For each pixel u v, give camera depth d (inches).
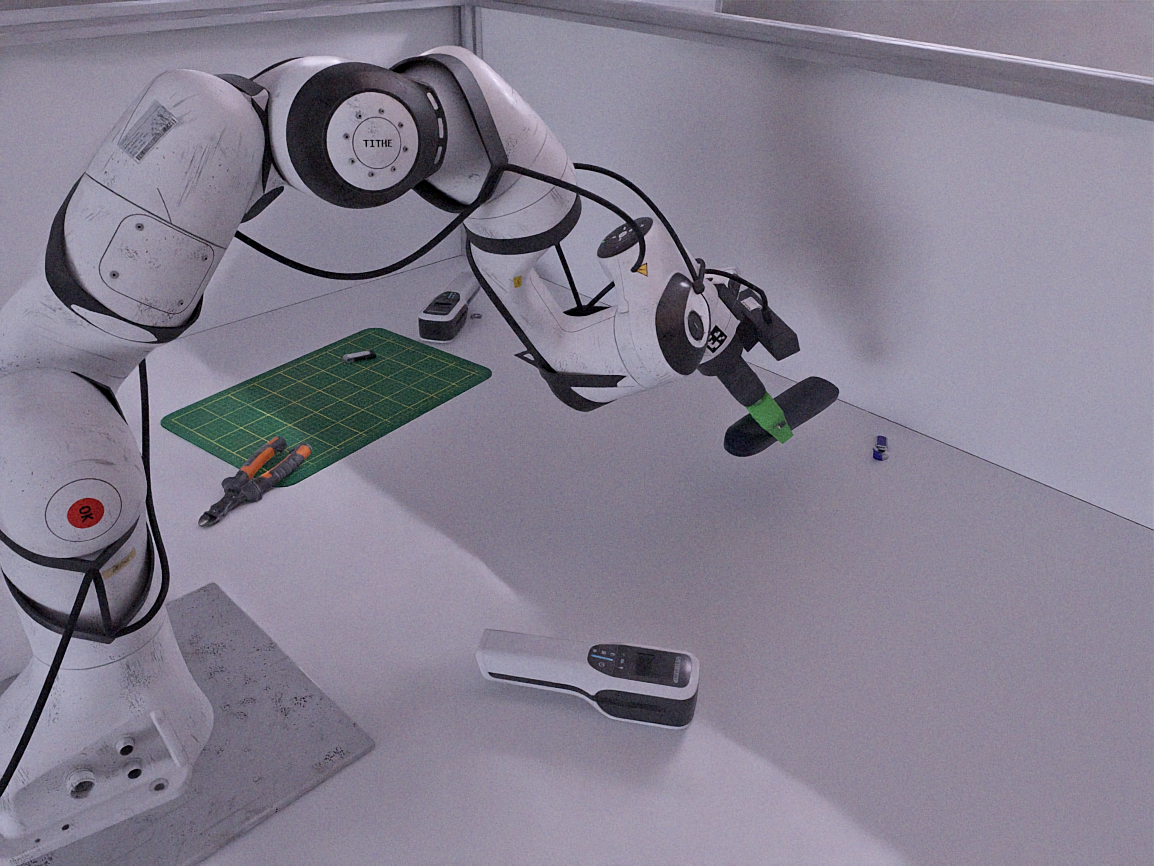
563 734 35.73
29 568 26.82
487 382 60.34
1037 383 50.14
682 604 42.39
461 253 80.23
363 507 48.10
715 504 49.28
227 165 26.11
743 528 47.52
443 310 64.51
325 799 32.83
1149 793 33.92
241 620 39.99
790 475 51.91
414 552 45.05
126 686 30.79
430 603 41.94
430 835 31.74
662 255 38.06
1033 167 46.40
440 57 28.66
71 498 24.06
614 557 45.19
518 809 32.76
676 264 38.62
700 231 62.97
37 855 29.92
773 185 57.63
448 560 44.61
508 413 56.95
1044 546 46.90
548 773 34.13
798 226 57.39
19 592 28.23
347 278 30.84
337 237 70.83
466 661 38.91
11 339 26.75
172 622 39.72
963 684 38.53
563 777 34.00
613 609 41.97
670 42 59.27
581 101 66.44
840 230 55.43
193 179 25.58
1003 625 41.72
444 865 30.77
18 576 27.45
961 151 48.68
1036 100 45.18
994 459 53.50
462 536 46.26
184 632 39.23
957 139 48.61
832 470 52.48
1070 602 43.20
